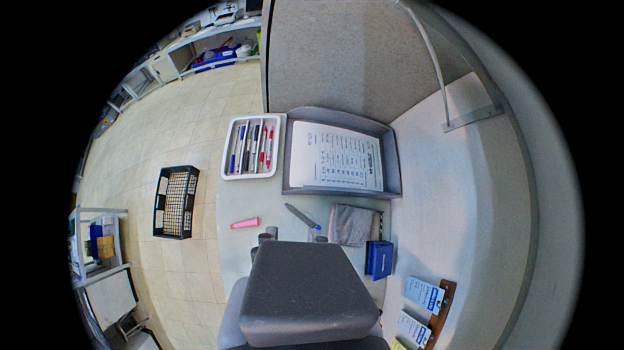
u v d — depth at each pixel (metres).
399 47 0.087
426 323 0.306
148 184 0.633
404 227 0.416
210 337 0.980
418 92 0.208
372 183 0.428
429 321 0.284
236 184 0.320
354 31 0.070
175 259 0.843
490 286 0.154
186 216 0.852
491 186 0.147
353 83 0.231
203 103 0.695
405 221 0.410
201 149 0.818
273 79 0.201
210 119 0.781
